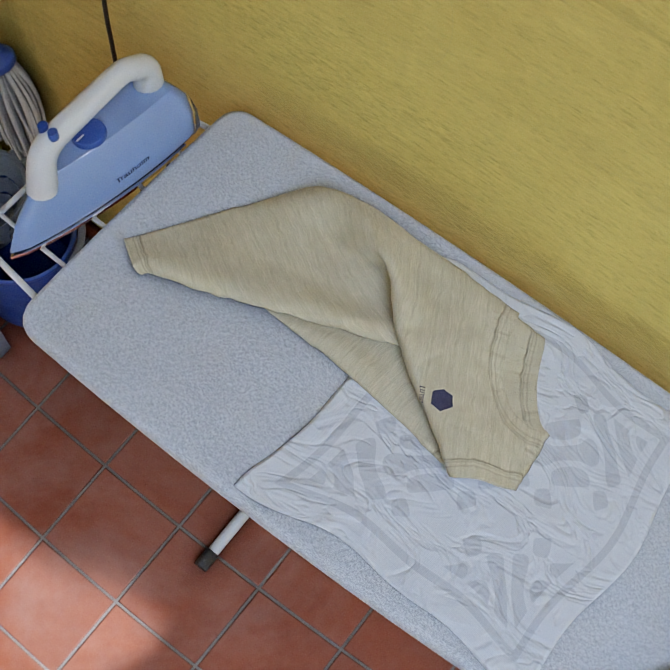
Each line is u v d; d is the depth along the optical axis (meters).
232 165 0.997
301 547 0.816
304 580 1.653
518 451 0.866
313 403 0.878
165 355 0.888
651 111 0.702
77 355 0.880
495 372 0.894
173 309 0.911
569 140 0.796
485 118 0.849
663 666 0.782
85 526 1.660
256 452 0.851
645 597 0.813
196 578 1.636
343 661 1.588
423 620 0.791
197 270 0.915
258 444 0.855
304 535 0.819
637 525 0.845
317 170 1.002
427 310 0.900
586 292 0.957
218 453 0.848
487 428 0.861
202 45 1.065
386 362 0.898
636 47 0.661
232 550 1.667
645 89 0.688
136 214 0.959
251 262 0.926
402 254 0.911
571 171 0.827
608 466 0.871
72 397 1.776
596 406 0.898
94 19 1.182
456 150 0.917
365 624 1.624
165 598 1.613
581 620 0.800
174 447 0.848
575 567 0.822
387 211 0.985
